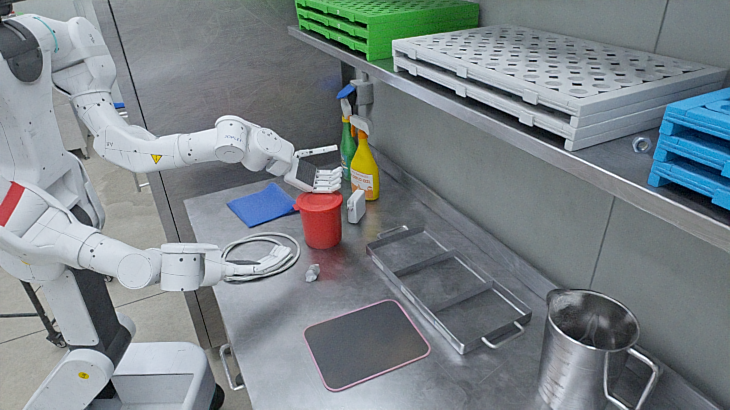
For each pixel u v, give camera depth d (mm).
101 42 1185
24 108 973
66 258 965
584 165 563
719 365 812
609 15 825
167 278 964
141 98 1484
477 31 955
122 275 963
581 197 988
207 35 1489
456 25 1079
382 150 1800
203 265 1060
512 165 1156
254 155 1201
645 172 532
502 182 1207
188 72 1513
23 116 972
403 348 988
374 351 984
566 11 902
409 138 1585
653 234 860
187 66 1503
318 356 978
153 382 1633
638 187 507
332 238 1303
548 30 951
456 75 808
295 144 1801
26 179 1024
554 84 646
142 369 1626
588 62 724
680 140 463
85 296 1237
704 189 456
